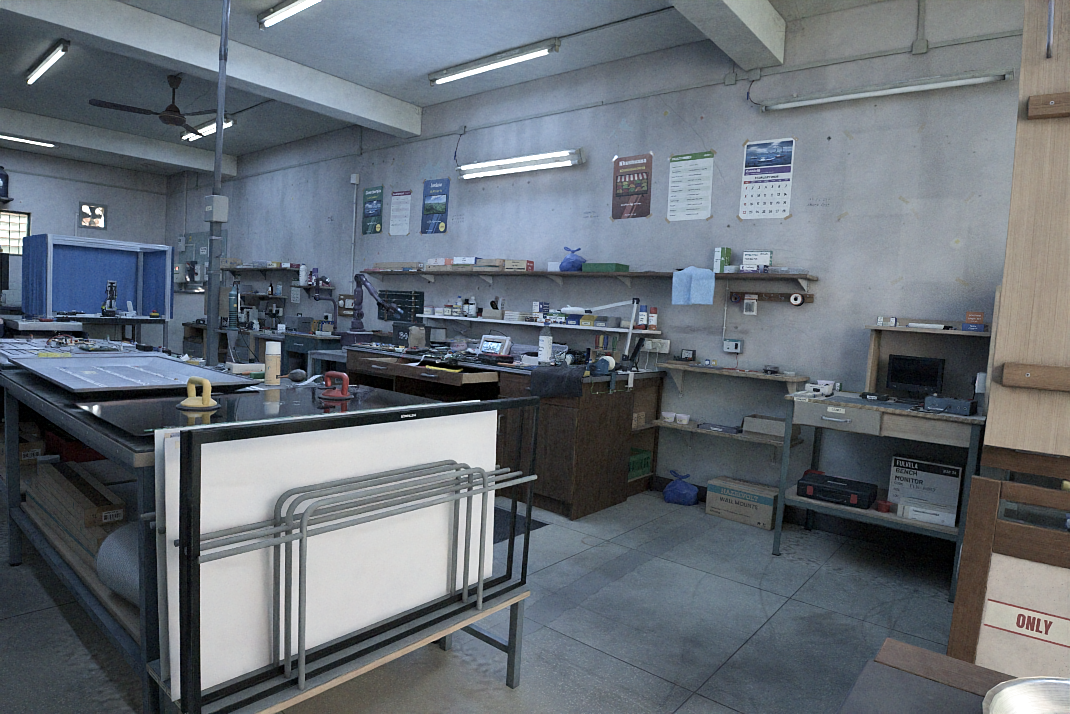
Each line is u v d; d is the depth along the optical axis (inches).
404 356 168.57
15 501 93.07
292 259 276.22
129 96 218.38
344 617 60.26
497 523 130.90
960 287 119.59
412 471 63.80
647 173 163.22
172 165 289.93
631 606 96.22
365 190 240.87
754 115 144.88
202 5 146.46
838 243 133.97
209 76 168.38
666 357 161.05
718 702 72.08
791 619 94.17
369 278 240.25
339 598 59.71
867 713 12.63
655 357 163.07
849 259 132.63
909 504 108.53
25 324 168.43
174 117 195.33
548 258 184.75
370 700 68.80
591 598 98.29
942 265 121.48
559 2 138.33
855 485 117.85
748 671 79.12
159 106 229.60
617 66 168.21
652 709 70.27
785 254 141.30
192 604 44.21
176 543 46.29
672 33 150.00
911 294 125.19
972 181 117.70
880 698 13.18
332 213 255.57
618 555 117.07
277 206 284.03
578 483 135.97
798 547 126.09
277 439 53.86
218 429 44.42
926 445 123.97
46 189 321.48
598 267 164.84
